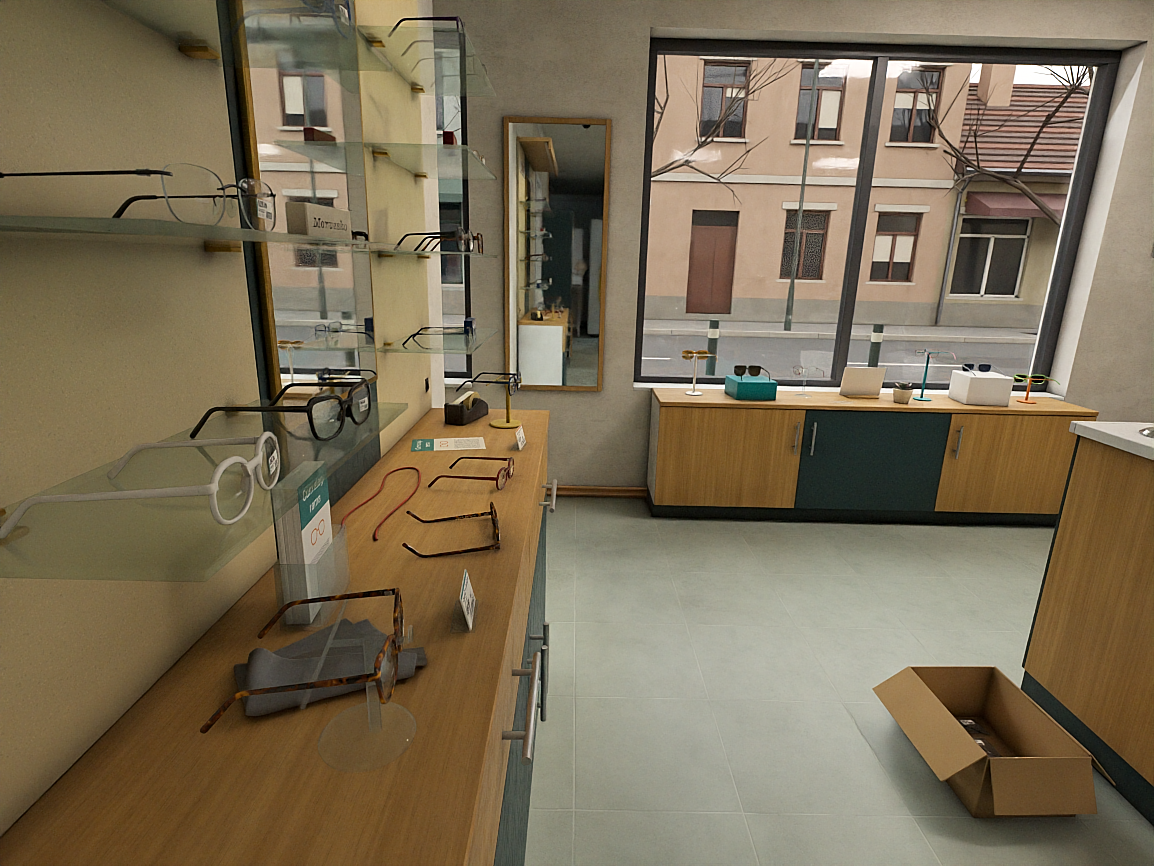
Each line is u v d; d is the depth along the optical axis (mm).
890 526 3165
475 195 3067
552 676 1952
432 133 1861
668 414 3000
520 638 1002
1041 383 3165
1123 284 3180
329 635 715
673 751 1663
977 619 2334
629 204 3078
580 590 2470
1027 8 2858
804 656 2085
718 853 1377
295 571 723
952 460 3061
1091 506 1665
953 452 3050
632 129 2990
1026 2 2852
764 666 2027
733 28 2879
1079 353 3271
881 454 3053
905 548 2917
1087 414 2997
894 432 3024
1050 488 3099
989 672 1775
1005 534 3102
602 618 2278
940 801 1527
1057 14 2864
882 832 1438
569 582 2529
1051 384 3430
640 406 3345
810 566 2717
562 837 1406
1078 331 3255
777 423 3012
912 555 2847
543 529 1755
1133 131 2993
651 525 3104
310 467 768
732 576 2612
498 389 3320
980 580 2631
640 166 3033
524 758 712
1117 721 1572
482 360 3280
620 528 3059
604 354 3272
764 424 3013
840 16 2866
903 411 2994
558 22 2872
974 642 2188
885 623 2292
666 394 3143
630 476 3448
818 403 3022
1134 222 3101
